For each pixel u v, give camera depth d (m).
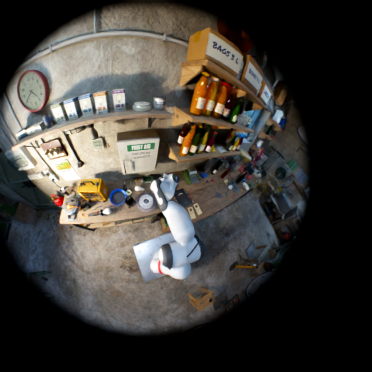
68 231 1.201
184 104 0.592
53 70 0.220
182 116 0.544
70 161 0.708
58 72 0.243
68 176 0.823
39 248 0.789
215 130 0.837
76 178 0.878
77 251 1.021
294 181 0.797
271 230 1.065
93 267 0.914
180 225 0.332
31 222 0.963
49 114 0.307
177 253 0.279
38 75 0.177
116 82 0.407
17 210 0.710
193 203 0.924
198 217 0.821
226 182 1.089
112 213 0.814
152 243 0.810
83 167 0.804
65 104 0.311
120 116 0.399
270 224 1.181
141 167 0.799
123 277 0.891
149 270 0.626
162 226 1.389
